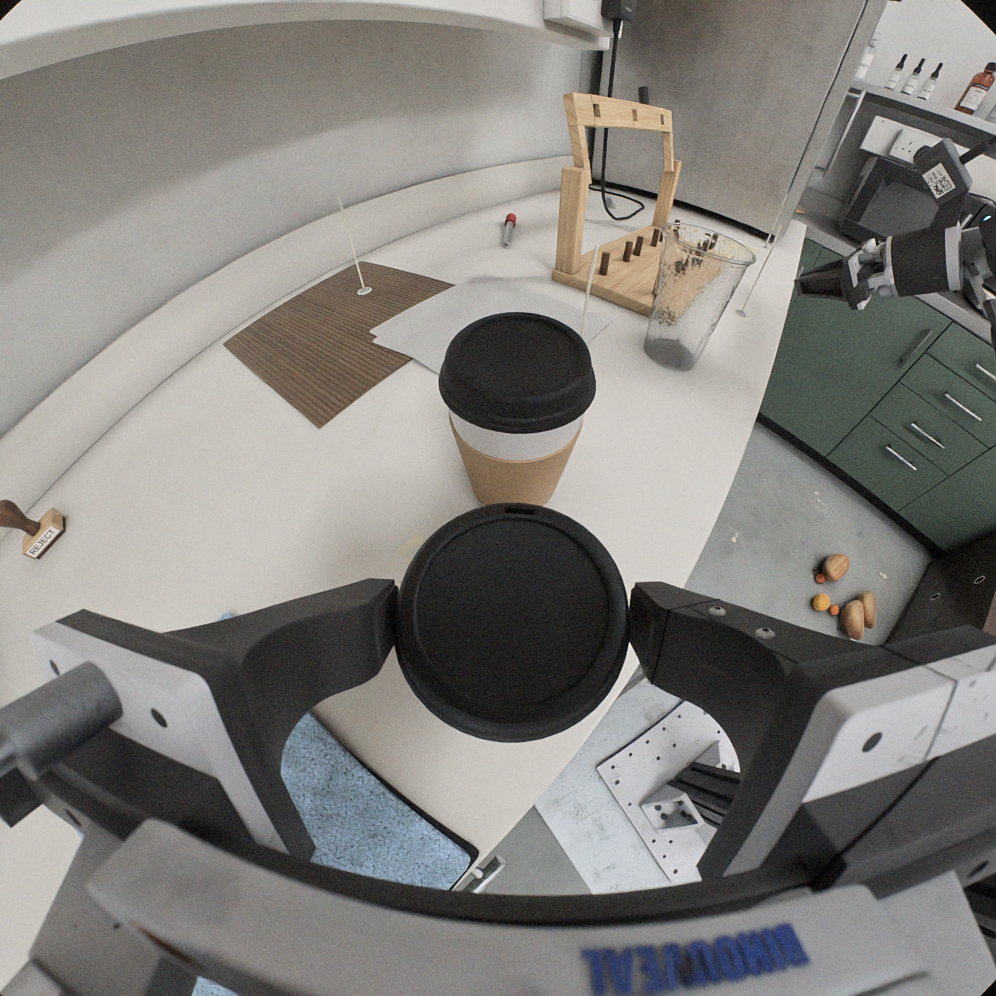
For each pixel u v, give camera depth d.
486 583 0.090
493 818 0.136
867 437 1.011
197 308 0.319
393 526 0.219
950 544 0.906
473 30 0.298
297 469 0.245
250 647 0.055
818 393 1.080
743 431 0.252
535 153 0.560
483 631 0.084
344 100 0.282
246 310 0.374
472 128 0.432
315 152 0.309
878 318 0.742
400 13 0.154
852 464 1.128
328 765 0.144
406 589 0.088
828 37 0.221
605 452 0.242
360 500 0.229
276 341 0.338
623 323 0.327
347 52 0.238
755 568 1.097
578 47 0.284
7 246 0.139
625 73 0.439
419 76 0.313
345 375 0.294
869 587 1.007
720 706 0.063
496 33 0.319
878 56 0.436
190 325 0.324
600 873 0.380
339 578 0.202
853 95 0.393
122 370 0.281
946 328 0.593
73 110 0.121
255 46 0.180
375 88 0.293
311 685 0.072
